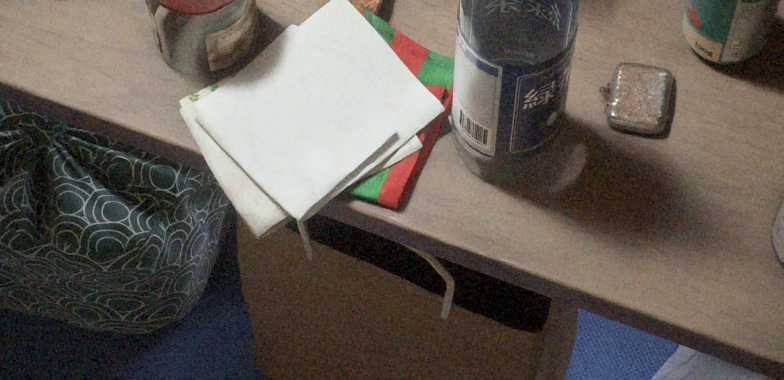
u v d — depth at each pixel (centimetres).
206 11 113.5
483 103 108.4
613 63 120.0
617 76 118.4
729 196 115.5
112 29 121.4
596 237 114.2
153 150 119.3
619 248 113.8
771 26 117.7
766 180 116.0
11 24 121.6
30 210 158.1
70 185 158.1
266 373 169.9
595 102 118.6
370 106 116.8
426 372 151.3
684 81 119.3
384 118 116.6
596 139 117.4
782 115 118.1
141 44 120.9
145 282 162.1
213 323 172.7
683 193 115.6
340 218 117.0
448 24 121.4
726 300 112.2
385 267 166.5
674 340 113.2
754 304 112.1
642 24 121.4
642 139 117.4
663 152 116.9
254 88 117.7
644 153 116.9
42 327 172.7
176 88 119.3
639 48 120.5
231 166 115.9
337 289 145.0
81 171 159.4
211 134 116.2
